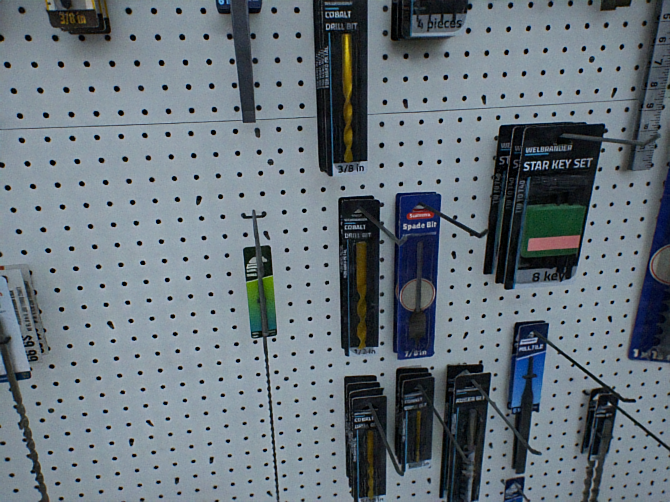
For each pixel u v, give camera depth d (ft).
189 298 2.108
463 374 2.473
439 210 2.034
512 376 2.470
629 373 2.670
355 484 2.276
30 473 2.233
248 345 2.223
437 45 1.960
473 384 2.382
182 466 2.358
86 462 2.265
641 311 2.489
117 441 2.259
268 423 2.367
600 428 2.582
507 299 2.381
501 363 2.491
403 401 2.262
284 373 2.299
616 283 2.457
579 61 2.079
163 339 2.145
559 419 2.667
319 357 2.304
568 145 1.897
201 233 2.031
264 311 1.437
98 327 2.080
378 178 2.086
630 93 2.161
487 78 2.035
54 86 1.781
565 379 2.590
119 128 1.857
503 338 2.447
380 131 2.026
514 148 1.957
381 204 2.292
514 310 2.407
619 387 2.667
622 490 2.907
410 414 2.292
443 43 1.962
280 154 1.986
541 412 2.632
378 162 2.065
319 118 1.919
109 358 2.130
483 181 2.171
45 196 1.888
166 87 1.987
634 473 2.881
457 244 2.245
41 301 2.007
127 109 1.842
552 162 1.916
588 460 2.649
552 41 2.034
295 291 2.181
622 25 2.063
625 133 2.215
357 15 1.632
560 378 2.583
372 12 1.882
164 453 2.320
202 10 1.926
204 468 2.383
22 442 2.181
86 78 1.790
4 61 1.734
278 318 2.207
